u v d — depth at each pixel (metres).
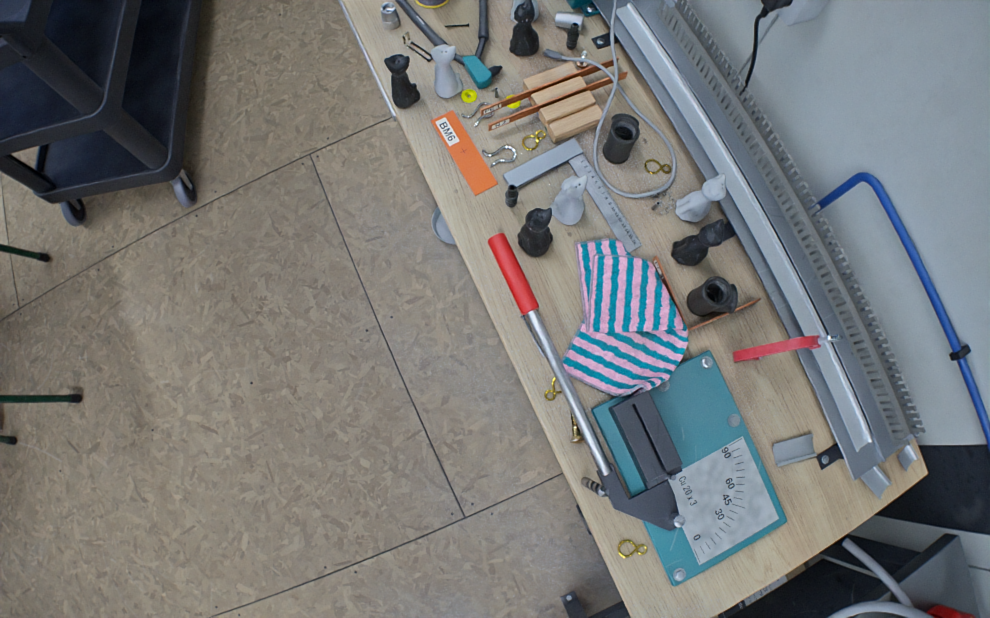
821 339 0.767
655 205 0.885
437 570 1.595
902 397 0.777
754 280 0.878
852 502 0.803
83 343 1.748
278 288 1.770
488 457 1.658
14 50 0.948
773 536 0.798
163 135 1.661
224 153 1.869
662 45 0.903
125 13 1.331
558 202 0.860
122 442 1.681
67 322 1.764
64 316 1.769
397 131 1.866
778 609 1.031
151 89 1.699
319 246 1.794
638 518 0.786
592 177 0.910
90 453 1.674
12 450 1.676
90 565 1.598
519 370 0.859
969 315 0.671
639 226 0.899
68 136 1.319
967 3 0.475
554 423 0.843
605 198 0.904
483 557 1.600
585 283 0.877
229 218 1.821
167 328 1.752
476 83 0.940
